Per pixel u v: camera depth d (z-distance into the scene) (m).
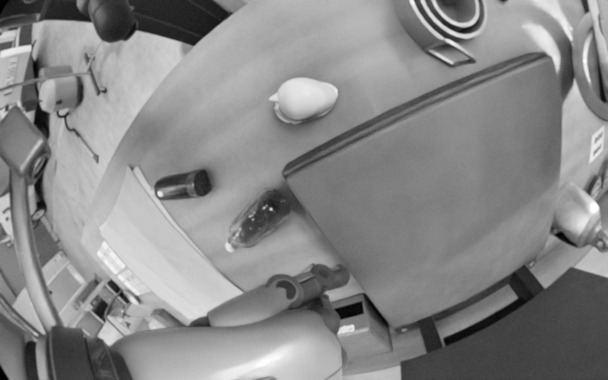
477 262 0.203
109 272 0.359
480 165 0.145
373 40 0.141
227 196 0.216
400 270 0.204
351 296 0.290
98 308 1.452
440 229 0.178
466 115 0.128
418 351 0.304
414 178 0.154
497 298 0.288
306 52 0.149
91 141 1.054
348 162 0.151
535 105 0.112
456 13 0.117
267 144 0.188
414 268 0.203
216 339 0.050
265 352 0.054
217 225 0.236
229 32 0.138
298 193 0.164
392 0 0.121
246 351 0.051
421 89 0.158
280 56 0.150
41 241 1.759
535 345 0.088
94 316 0.989
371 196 0.163
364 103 0.168
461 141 0.138
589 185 0.171
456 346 0.175
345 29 0.138
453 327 0.304
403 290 0.223
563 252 0.229
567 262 0.206
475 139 0.136
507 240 0.187
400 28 0.133
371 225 0.176
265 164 0.197
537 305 0.134
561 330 0.072
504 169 0.145
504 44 0.121
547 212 0.167
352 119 0.175
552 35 0.092
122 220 0.246
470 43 0.130
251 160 0.196
